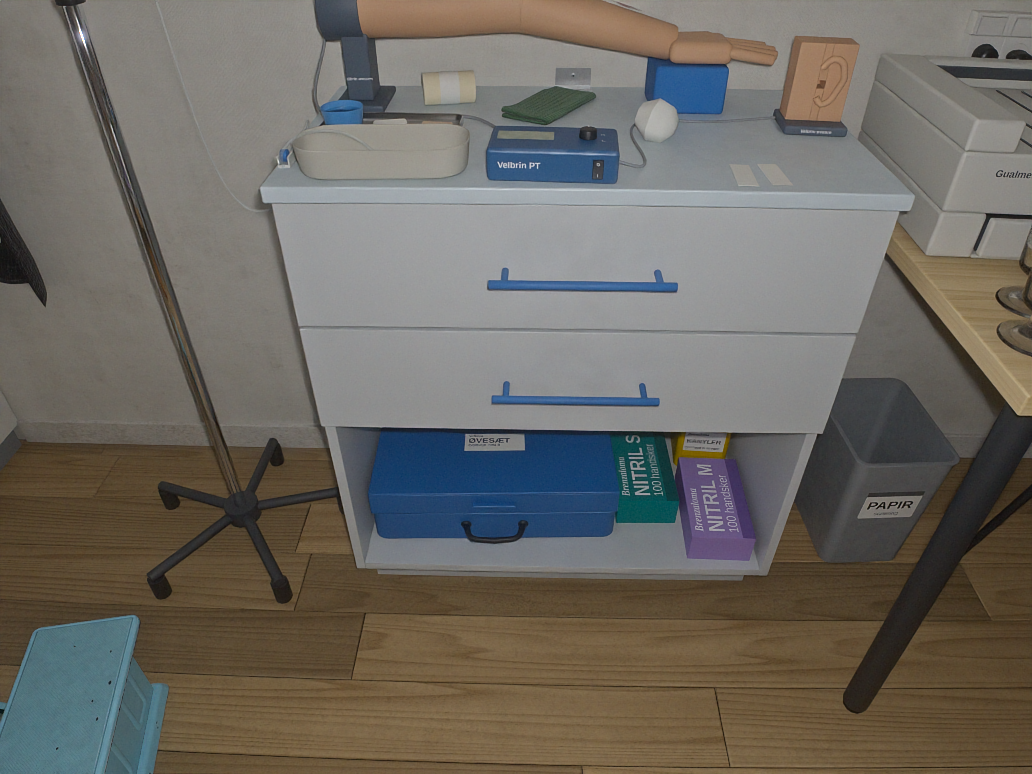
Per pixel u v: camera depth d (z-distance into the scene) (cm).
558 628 133.9
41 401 167.4
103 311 151.0
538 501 133.2
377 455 139.6
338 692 123.7
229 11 114.0
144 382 163.0
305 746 116.1
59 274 145.5
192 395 165.1
